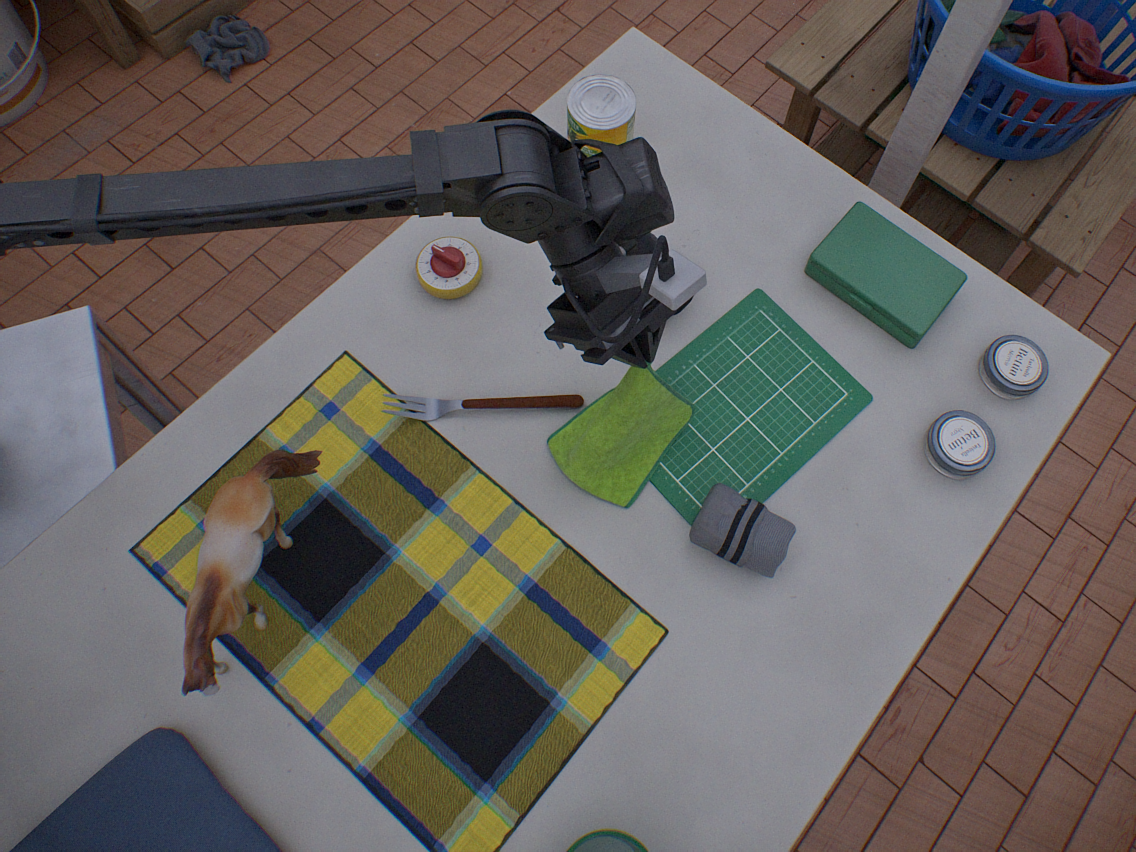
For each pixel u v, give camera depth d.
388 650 0.920
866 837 1.557
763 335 1.104
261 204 0.670
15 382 1.121
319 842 0.846
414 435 1.018
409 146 2.085
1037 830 1.583
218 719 0.883
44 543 0.939
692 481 1.019
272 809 0.854
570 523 0.991
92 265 1.896
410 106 2.133
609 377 1.068
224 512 0.842
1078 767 1.632
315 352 1.052
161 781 0.840
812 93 1.747
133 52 2.097
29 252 1.897
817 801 0.894
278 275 1.921
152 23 2.040
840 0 1.762
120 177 0.683
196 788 0.841
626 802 0.880
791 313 1.123
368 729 0.888
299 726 0.886
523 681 0.918
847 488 1.033
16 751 0.858
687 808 0.882
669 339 1.095
